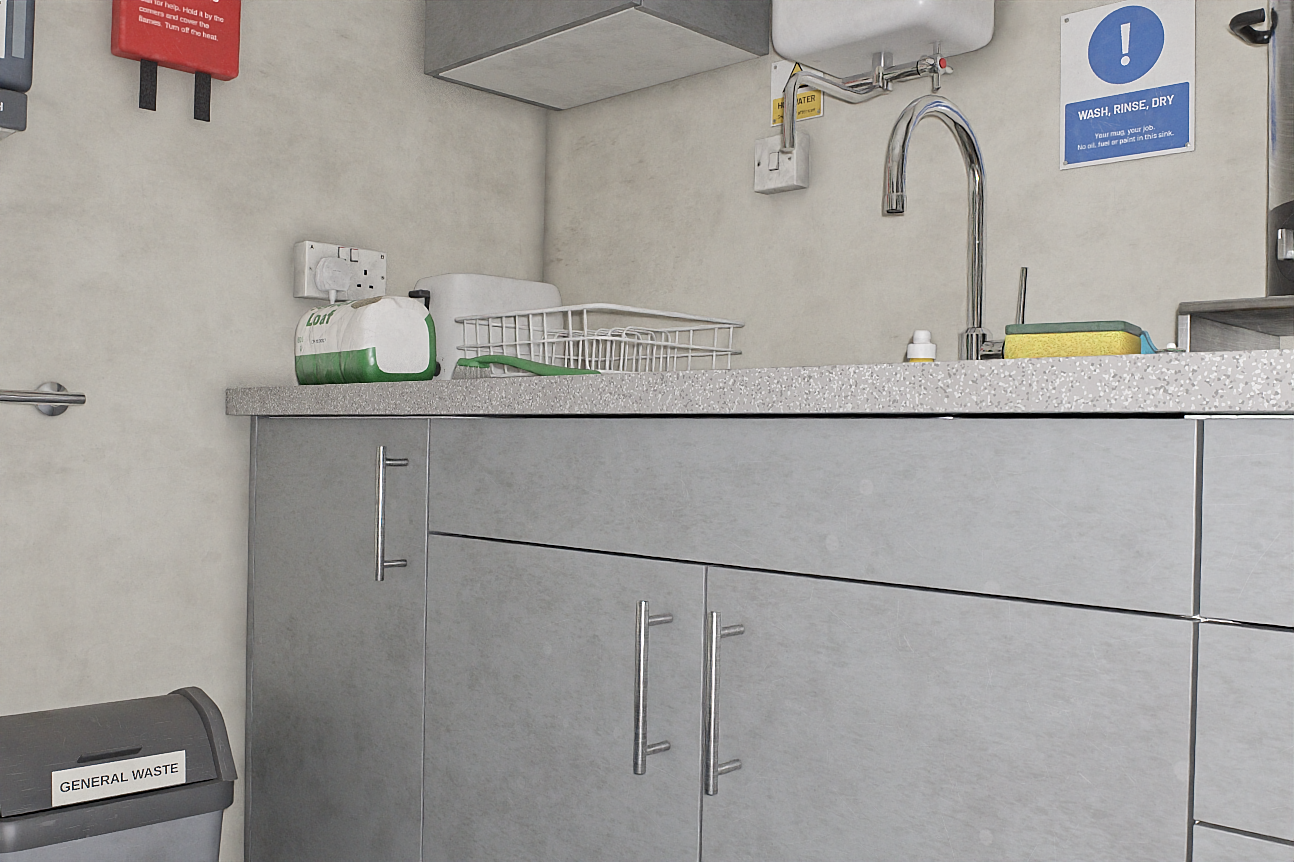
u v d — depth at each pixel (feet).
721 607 3.787
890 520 3.353
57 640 5.360
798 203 5.991
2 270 5.176
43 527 5.313
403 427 5.043
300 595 5.624
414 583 4.970
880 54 5.253
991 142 5.246
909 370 3.165
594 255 7.041
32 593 5.282
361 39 6.436
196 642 5.827
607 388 3.979
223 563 5.922
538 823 4.394
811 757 3.531
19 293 5.228
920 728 3.273
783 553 3.617
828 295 5.854
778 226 6.078
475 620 4.676
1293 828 2.601
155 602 5.680
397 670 5.049
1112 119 4.854
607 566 4.156
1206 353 2.628
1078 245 4.958
